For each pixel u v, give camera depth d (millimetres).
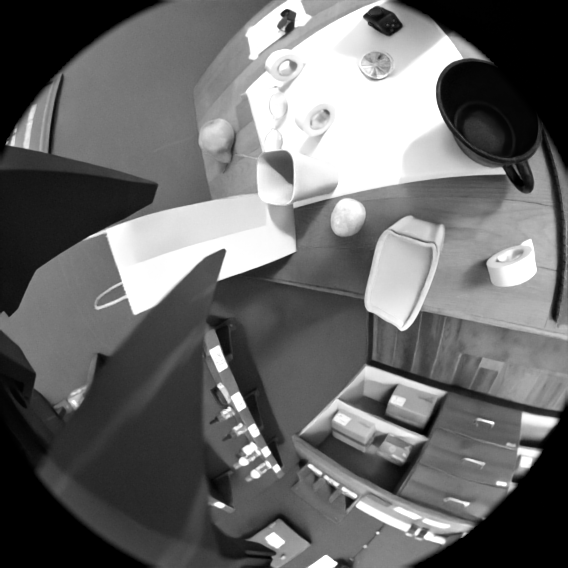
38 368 257
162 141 419
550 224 70
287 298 809
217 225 271
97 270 379
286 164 243
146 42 235
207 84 361
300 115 195
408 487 519
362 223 236
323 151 252
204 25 314
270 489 935
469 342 859
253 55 232
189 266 259
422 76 107
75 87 172
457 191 150
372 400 1477
